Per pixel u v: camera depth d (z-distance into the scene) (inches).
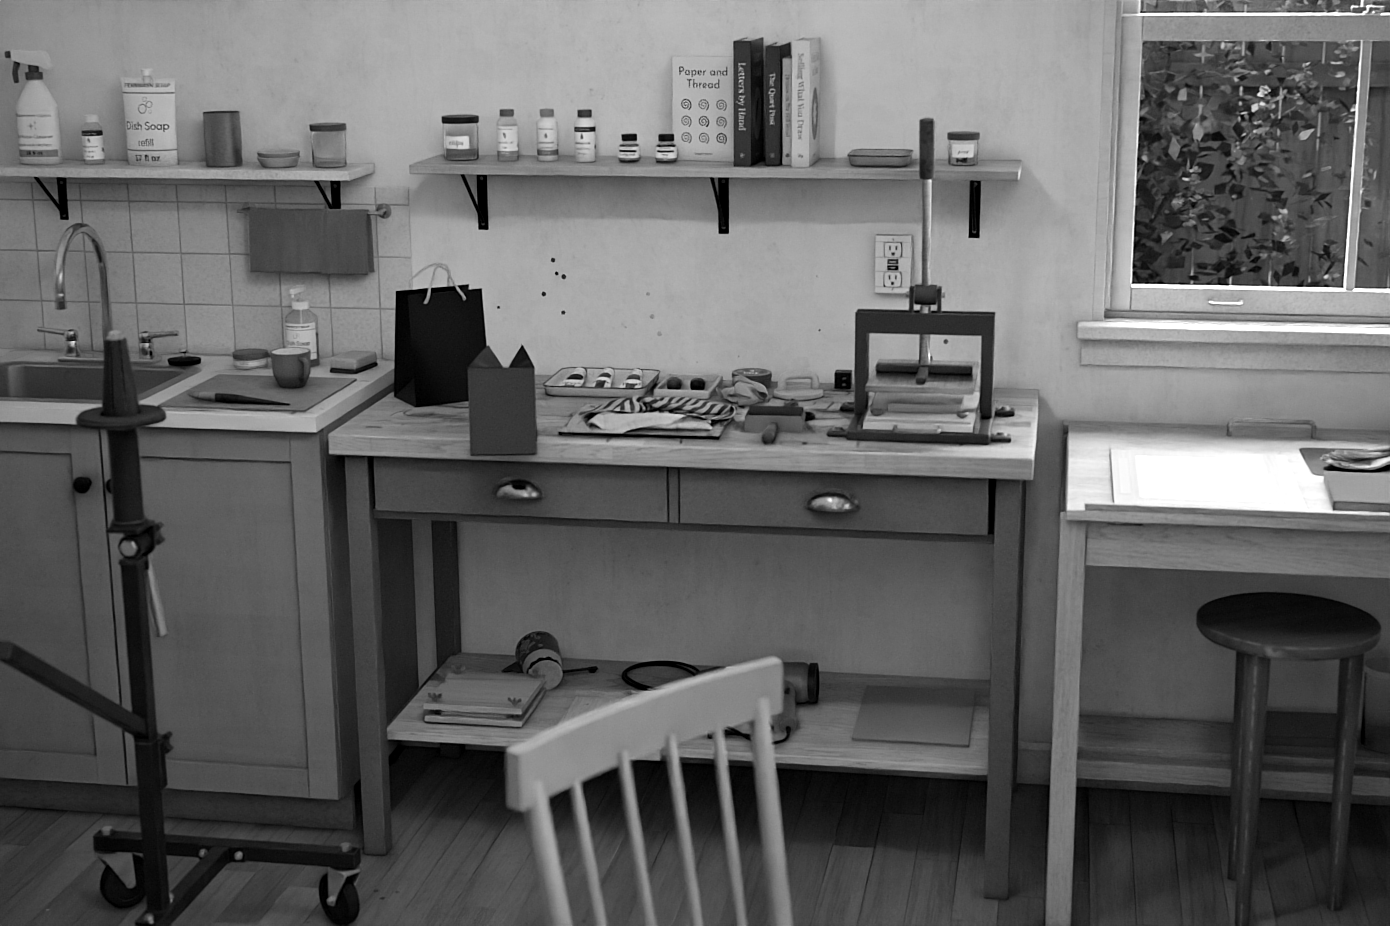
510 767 91.31
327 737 162.15
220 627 161.83
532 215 171.05
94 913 152.80
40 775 167.54
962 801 171.49
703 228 168.80
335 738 162.11
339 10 169.74
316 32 170.53
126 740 165.37
